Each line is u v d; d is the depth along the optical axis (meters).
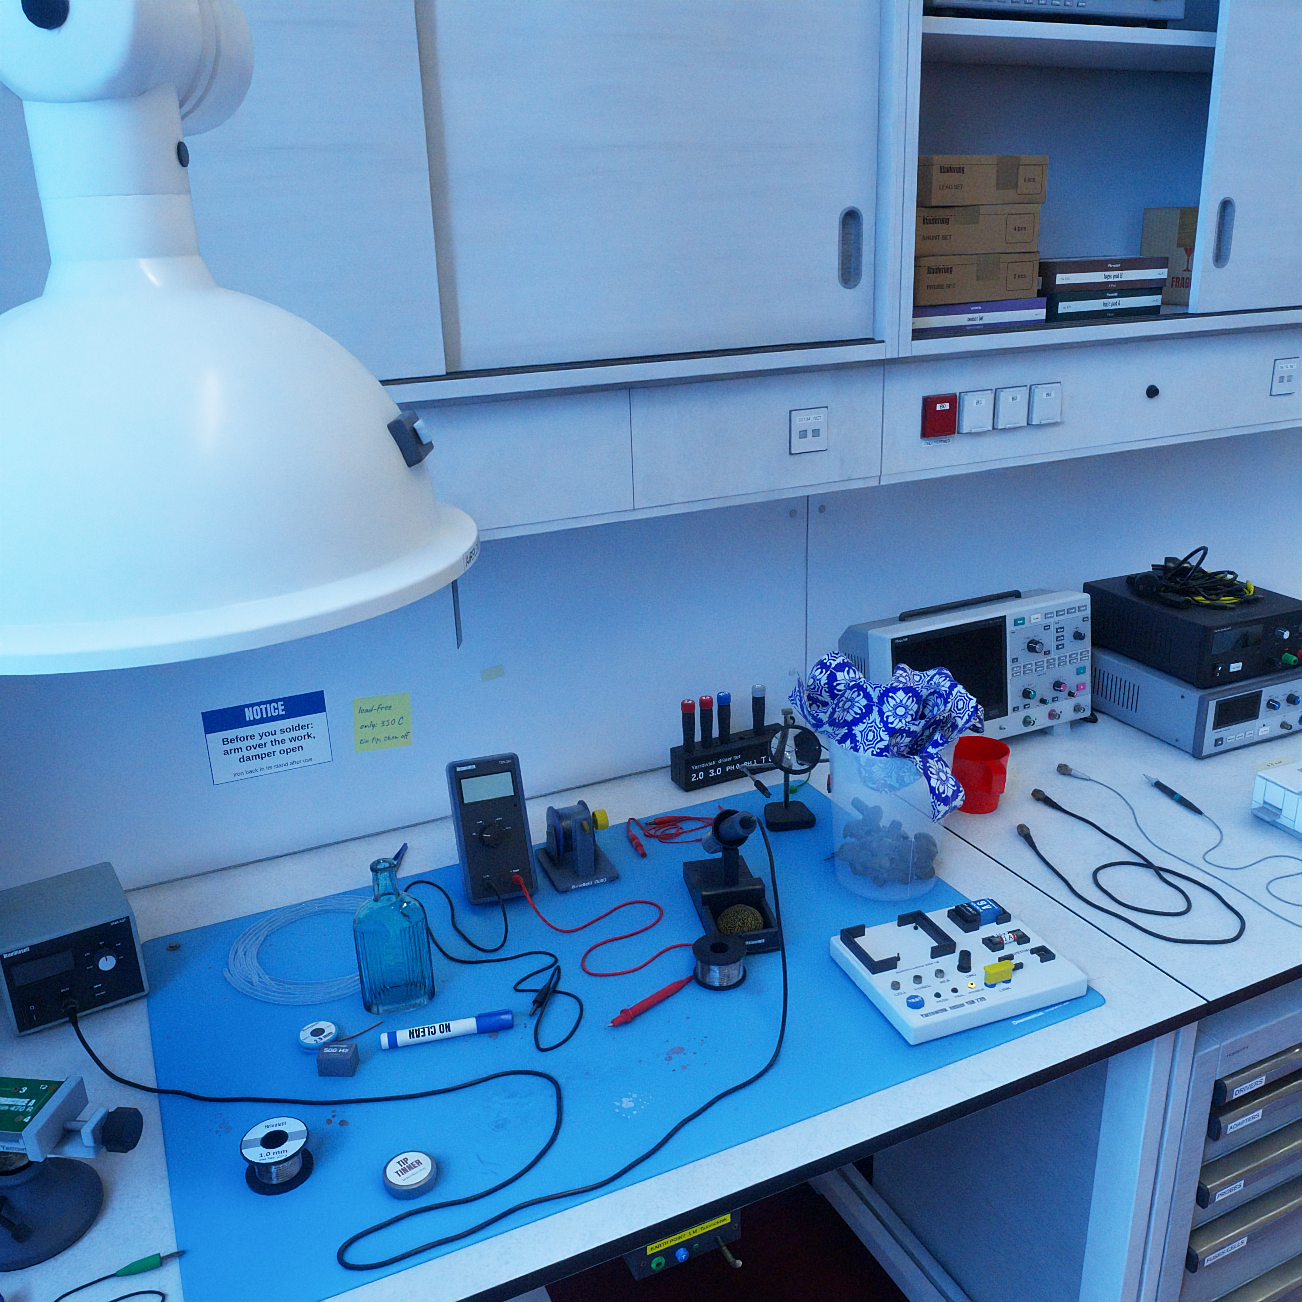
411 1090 1.137
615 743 1.749
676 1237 0.995
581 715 1.711
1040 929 1.361
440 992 1.283
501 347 1.321
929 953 1.273
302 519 0.668
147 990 1.279
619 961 1.327
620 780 1.761
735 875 1.378
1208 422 1.826
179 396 0.646
